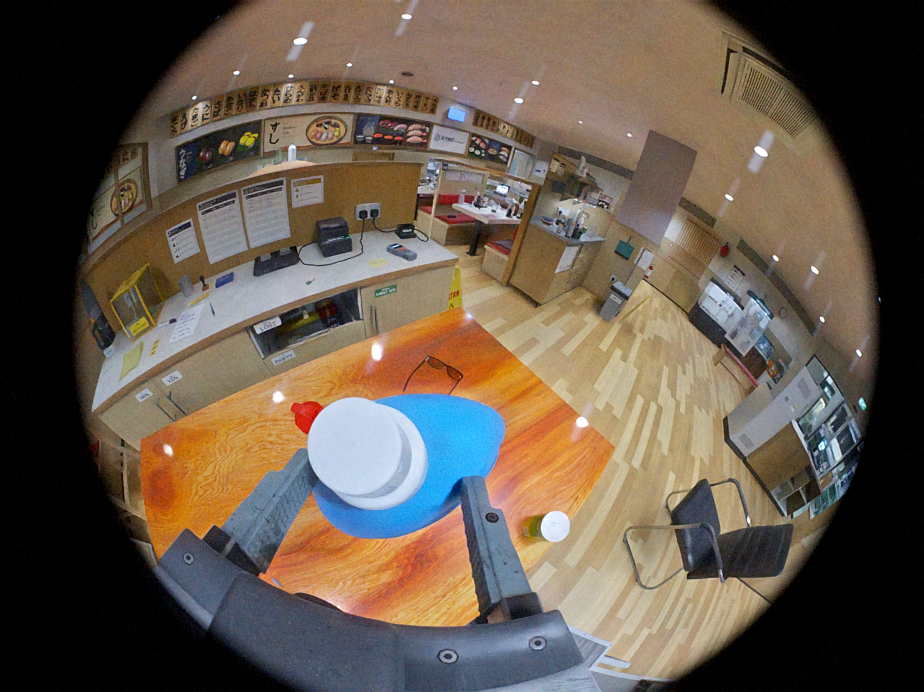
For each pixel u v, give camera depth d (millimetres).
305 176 736
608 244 2902
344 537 315
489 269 2933
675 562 616
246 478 303
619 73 875
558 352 2128
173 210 261
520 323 2334
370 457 65
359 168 909
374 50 1085
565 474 556
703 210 3337
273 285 671
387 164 987
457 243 3600
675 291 4725
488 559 53
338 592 201
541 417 698
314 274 778
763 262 2383
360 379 651
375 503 71
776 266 1940
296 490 65
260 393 491
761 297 2670
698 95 500
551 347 2160
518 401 730
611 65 812
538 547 385
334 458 62
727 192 1656
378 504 71
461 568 327
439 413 131
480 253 3491
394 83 2326
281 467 376
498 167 5551
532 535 381
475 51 1215
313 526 305
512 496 490
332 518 86
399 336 826
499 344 917
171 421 302
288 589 147
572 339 2341
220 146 1119
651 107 1153
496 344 913
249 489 287
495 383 767
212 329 434
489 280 2873
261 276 691
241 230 632
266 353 722
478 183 3462
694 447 1470
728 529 653
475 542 64
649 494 1116
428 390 687
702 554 380
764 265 2379
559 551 832
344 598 194
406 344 805
